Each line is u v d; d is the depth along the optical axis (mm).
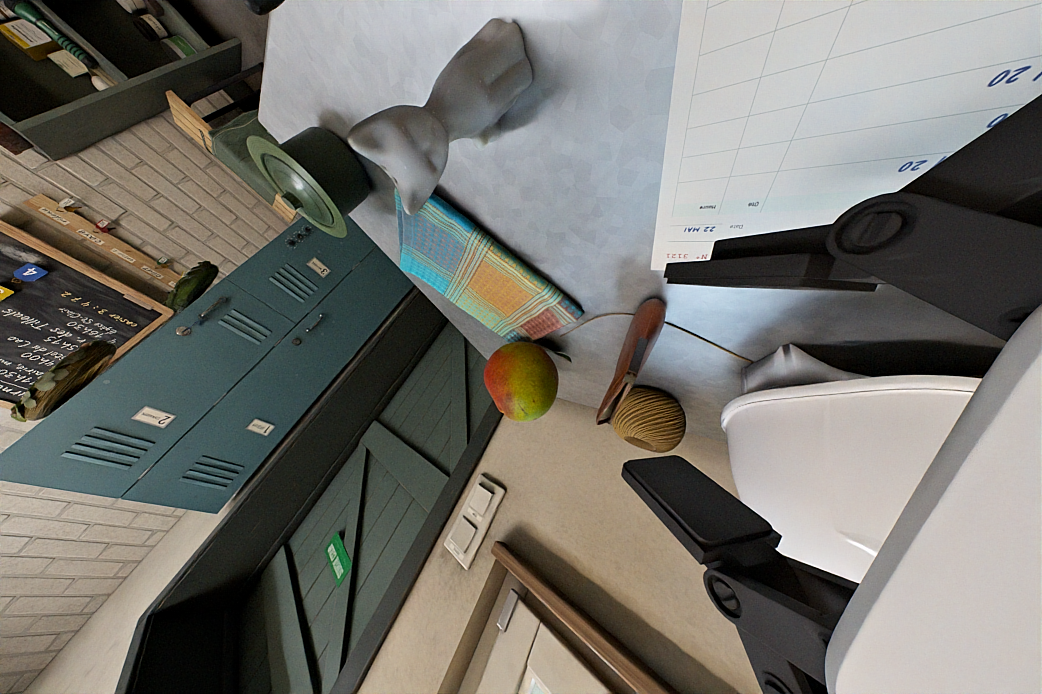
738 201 148
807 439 163
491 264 279
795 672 63
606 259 223
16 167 1002
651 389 346
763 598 65
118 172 1161
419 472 1030
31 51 947
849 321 171
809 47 100
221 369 1075
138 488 955
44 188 1045
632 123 143
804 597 72
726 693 274
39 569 1125
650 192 166
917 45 90
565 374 458
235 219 1435
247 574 1135
